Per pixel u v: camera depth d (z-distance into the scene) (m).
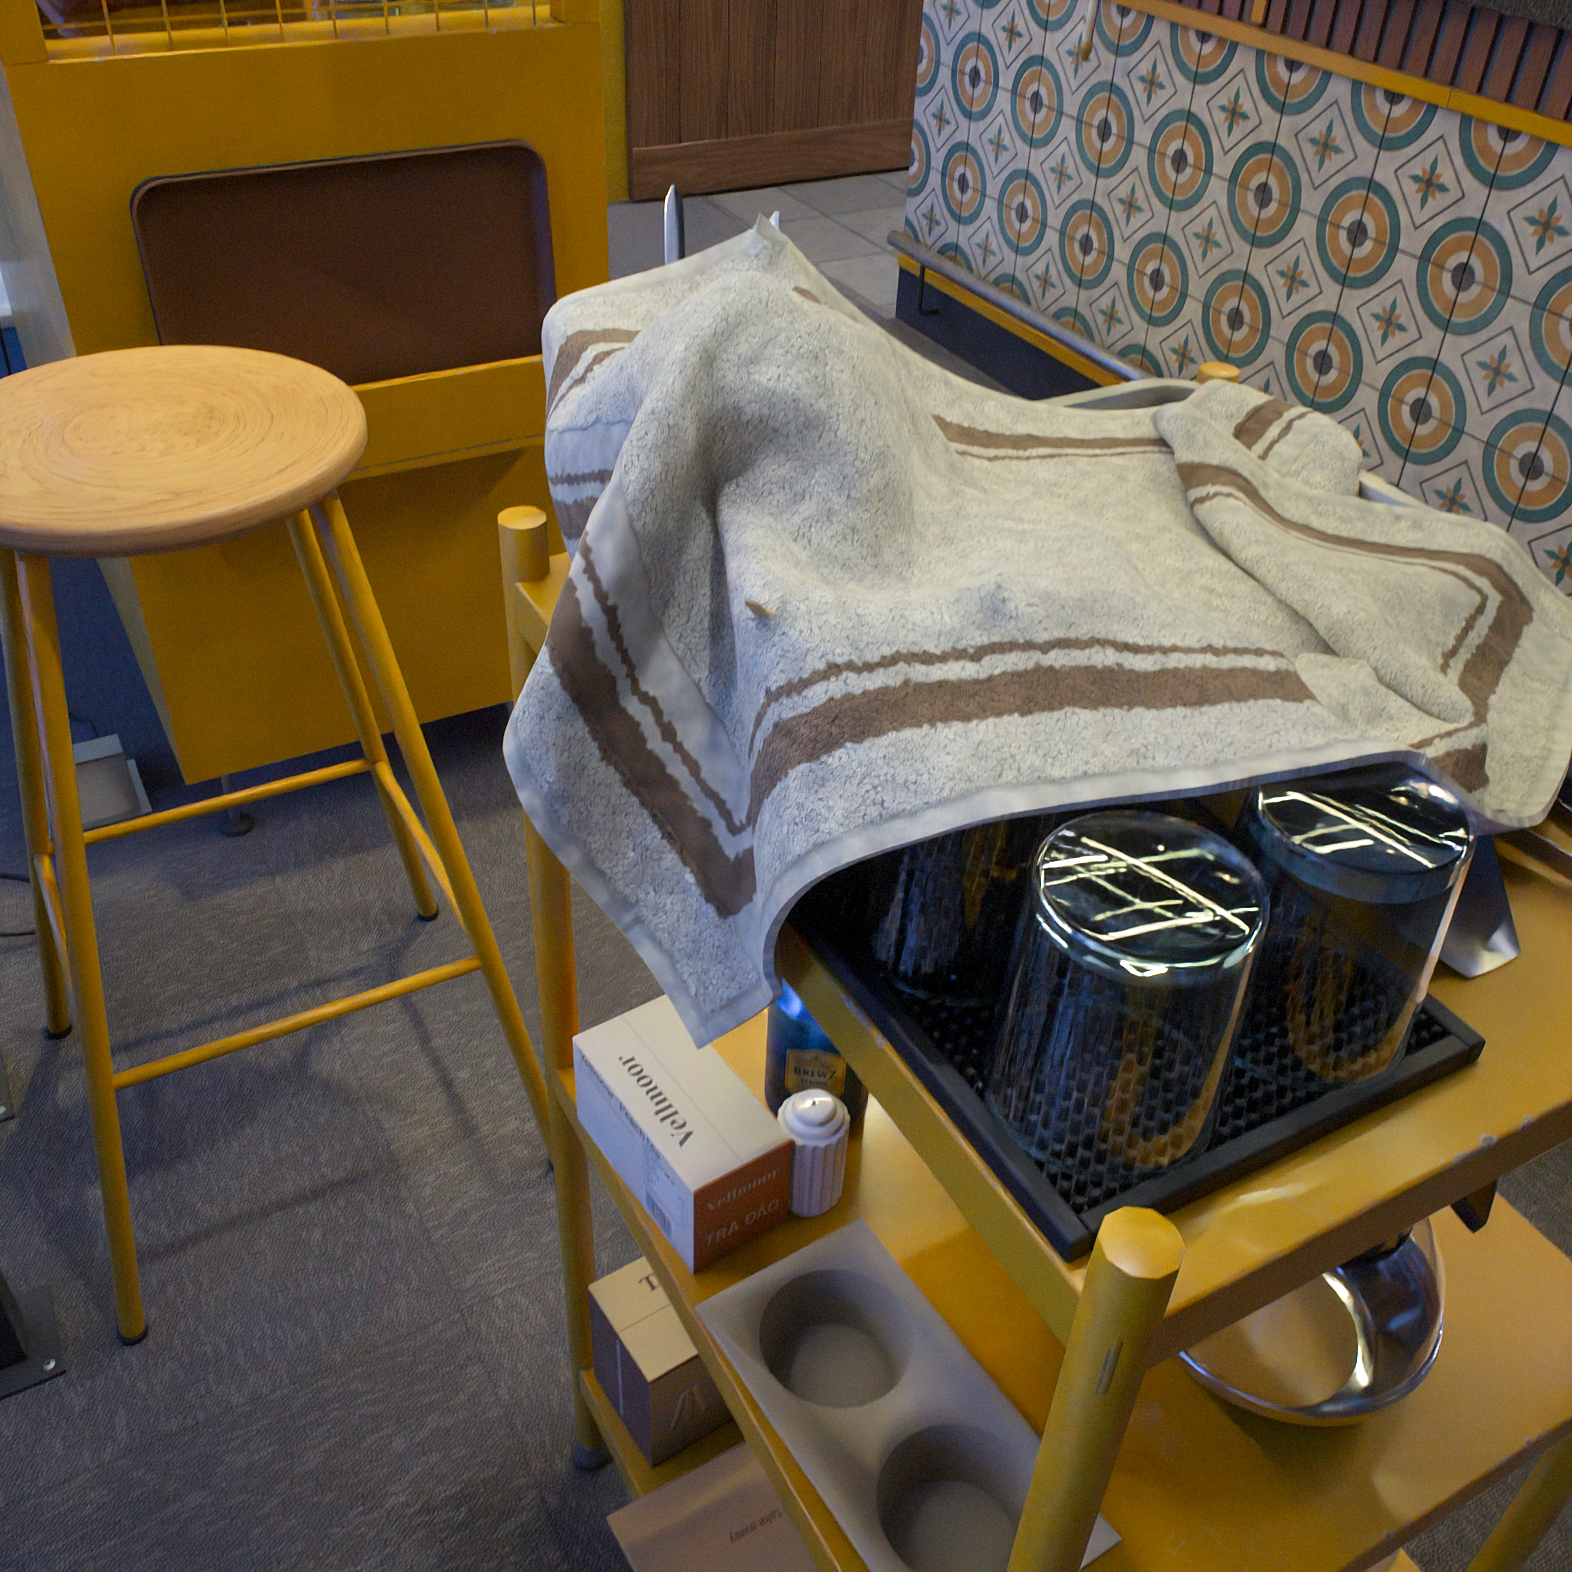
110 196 1.418
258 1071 1.615
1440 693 0.612
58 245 1.420
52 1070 1.606
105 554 1.024
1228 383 0.895
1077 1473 0.484
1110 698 0.500
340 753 2.061
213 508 1.036
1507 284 2.072
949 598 0.509
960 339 3.215
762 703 0.512
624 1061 0.889
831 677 0.494
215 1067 1.617
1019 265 2.980
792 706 0.499
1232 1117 0.498
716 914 0.591
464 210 1.567
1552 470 2.089
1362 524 0.784
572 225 1.654
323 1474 1.273
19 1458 1.274
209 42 1.413
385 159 1.489
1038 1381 0.819
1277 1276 0.471
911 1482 0.765
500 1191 1.506
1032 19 2.756
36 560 1.038
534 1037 1.668
